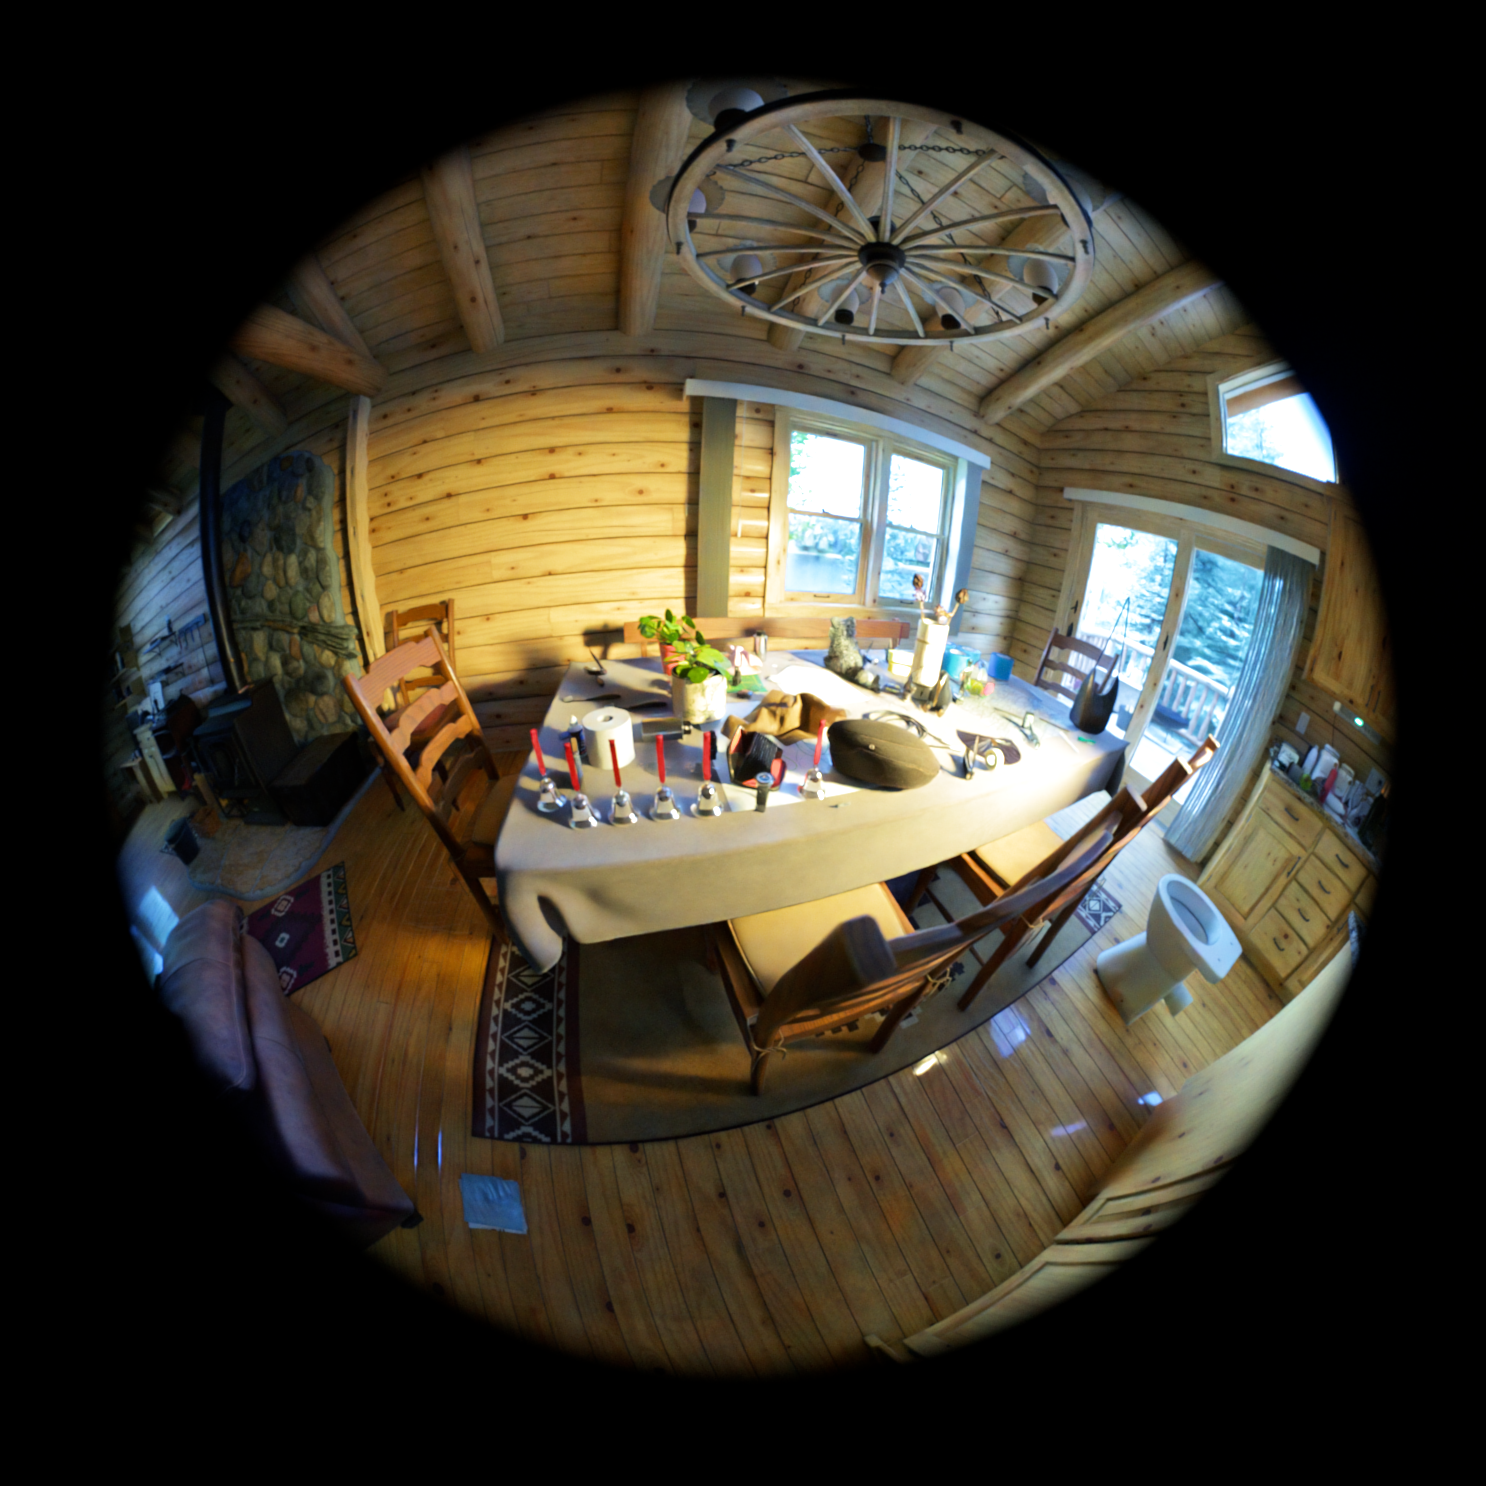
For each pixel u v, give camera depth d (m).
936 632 1.153
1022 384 1.440
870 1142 0.589
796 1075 0.788
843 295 0.667
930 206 0.216
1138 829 0.627
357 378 0.665
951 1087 0.697
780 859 0.667
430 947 0.958
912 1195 0.420
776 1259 0.294
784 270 0.574
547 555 1.748
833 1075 0.782
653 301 1.072
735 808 0.724
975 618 2.711
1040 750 0.978
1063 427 1.782
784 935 0.724
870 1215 0.389
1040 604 2.568
